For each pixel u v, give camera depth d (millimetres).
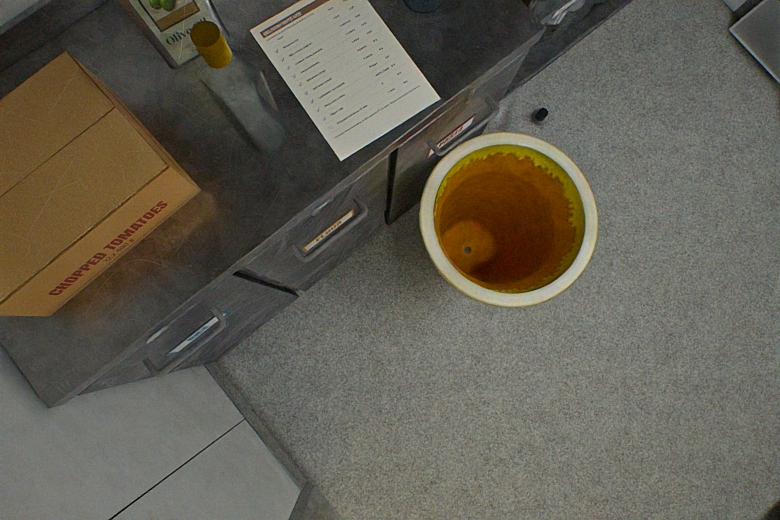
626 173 1699
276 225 771
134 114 788
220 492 1021
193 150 783
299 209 776
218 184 777
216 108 794
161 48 740
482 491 1537
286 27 814
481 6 836
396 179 1043
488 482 1542
